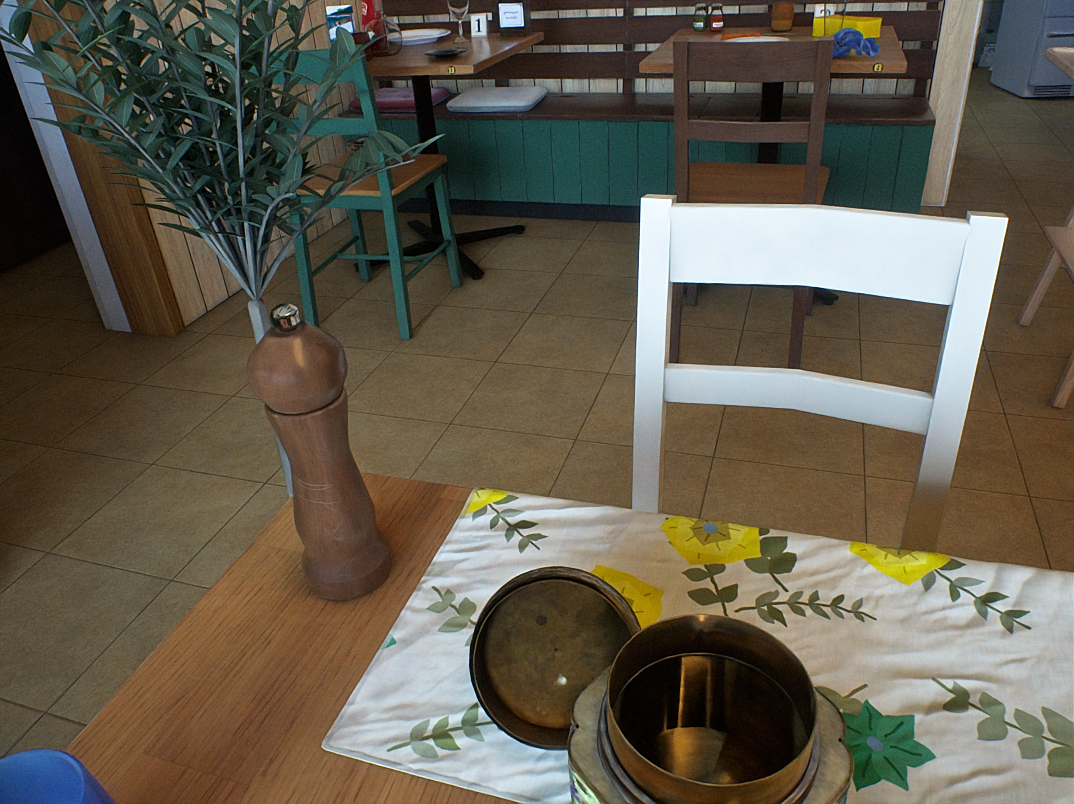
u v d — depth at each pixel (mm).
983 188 3418
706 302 2606
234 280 2897
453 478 1878
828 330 2392
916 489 860
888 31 2496
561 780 408
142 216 2440
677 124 1930
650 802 302
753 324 2454
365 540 519
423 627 503
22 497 1914
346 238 3346
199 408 2225
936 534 875
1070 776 391
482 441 2002
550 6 3268
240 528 1767
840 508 1703
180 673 484
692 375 909
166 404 2255
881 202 2932
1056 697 430
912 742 414
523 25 2839
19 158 3286
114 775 426
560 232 3247
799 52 1746
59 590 1629
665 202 838
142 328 2646
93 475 1976
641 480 974
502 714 420
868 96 3072
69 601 1600
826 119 2816
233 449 2038
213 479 1932
